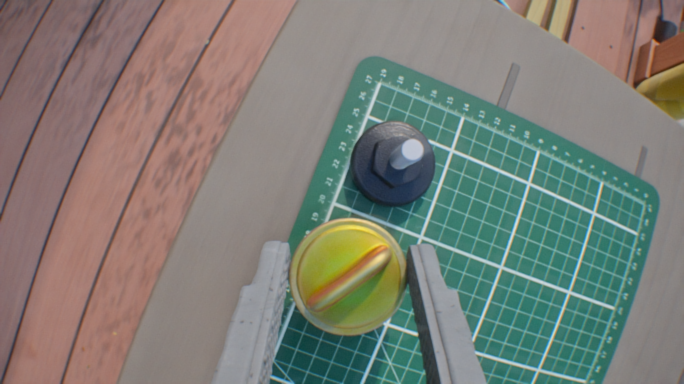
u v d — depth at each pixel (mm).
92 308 741
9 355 721
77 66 781
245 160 225
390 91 229
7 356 719
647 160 237
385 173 204
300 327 216
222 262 220
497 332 220
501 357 219
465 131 229
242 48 798
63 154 764
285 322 216
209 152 778
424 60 235
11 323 726
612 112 238
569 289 224
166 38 794
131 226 760
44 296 737
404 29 236
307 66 231
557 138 231
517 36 239
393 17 236
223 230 222
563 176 230
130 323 743
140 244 758
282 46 232
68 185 761
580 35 810
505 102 234
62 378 724
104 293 745
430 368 128
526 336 221
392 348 217
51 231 751
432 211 224
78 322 737
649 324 228
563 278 225
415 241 223
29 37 781
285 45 232
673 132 240
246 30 802
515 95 235
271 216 223
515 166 229
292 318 216
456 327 137
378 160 205
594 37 812
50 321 733
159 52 790
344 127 226
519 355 220
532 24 240
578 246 227
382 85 229
